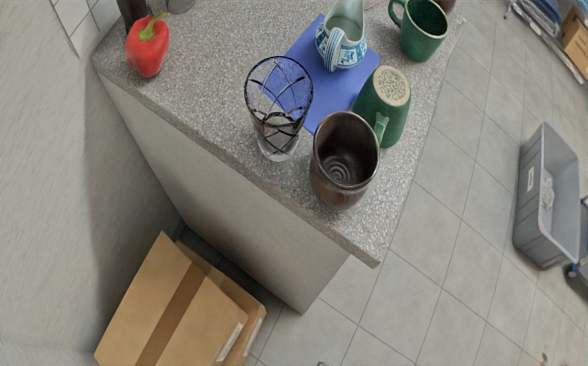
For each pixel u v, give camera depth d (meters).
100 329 0.995
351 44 0.471
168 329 0.781
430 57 0.538
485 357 1.279
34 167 0.507
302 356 1.269
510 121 1.645
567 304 1.351
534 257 1.381
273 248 0.749
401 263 1.387
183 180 0.790
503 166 1.554
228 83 0.517
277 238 0.666
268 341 1.280
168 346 0.769
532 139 1.456
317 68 0.529
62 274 0.707
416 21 0.546
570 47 1.650
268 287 1.280
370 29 0.566
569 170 1.396
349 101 0.515
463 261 1.400
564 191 1.411
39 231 0.577
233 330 0.842
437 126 1.587
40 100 0.463
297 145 0.492
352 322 1.313
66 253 0.701
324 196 0.429
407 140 0.505
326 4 0.578
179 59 0.529
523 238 1.337
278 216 0.559
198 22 0.554
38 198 0.546
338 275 1.363
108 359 0.743
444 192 1.488
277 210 0.540
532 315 1.334
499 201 1.495
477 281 1.377
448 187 1.497
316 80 0.523
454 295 1.356
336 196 0.416
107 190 0.794
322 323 1.308
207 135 0.491
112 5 0.534
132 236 1.012
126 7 0.469
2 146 0.402
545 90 1.765
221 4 0.568
